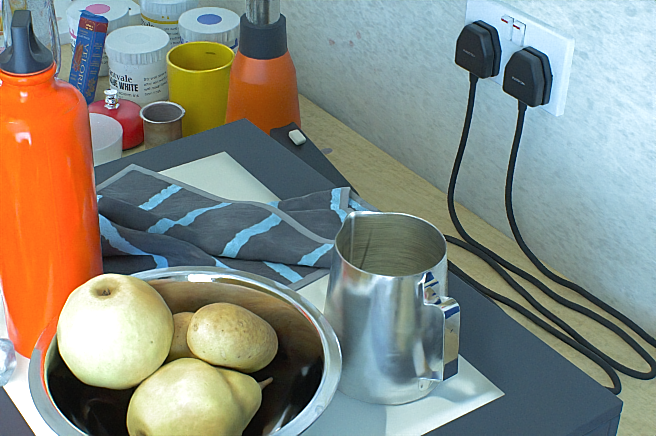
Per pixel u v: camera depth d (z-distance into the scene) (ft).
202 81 4.603
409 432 2.747
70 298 2.530
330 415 2.785
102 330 2.452
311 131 4.854
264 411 2.741
